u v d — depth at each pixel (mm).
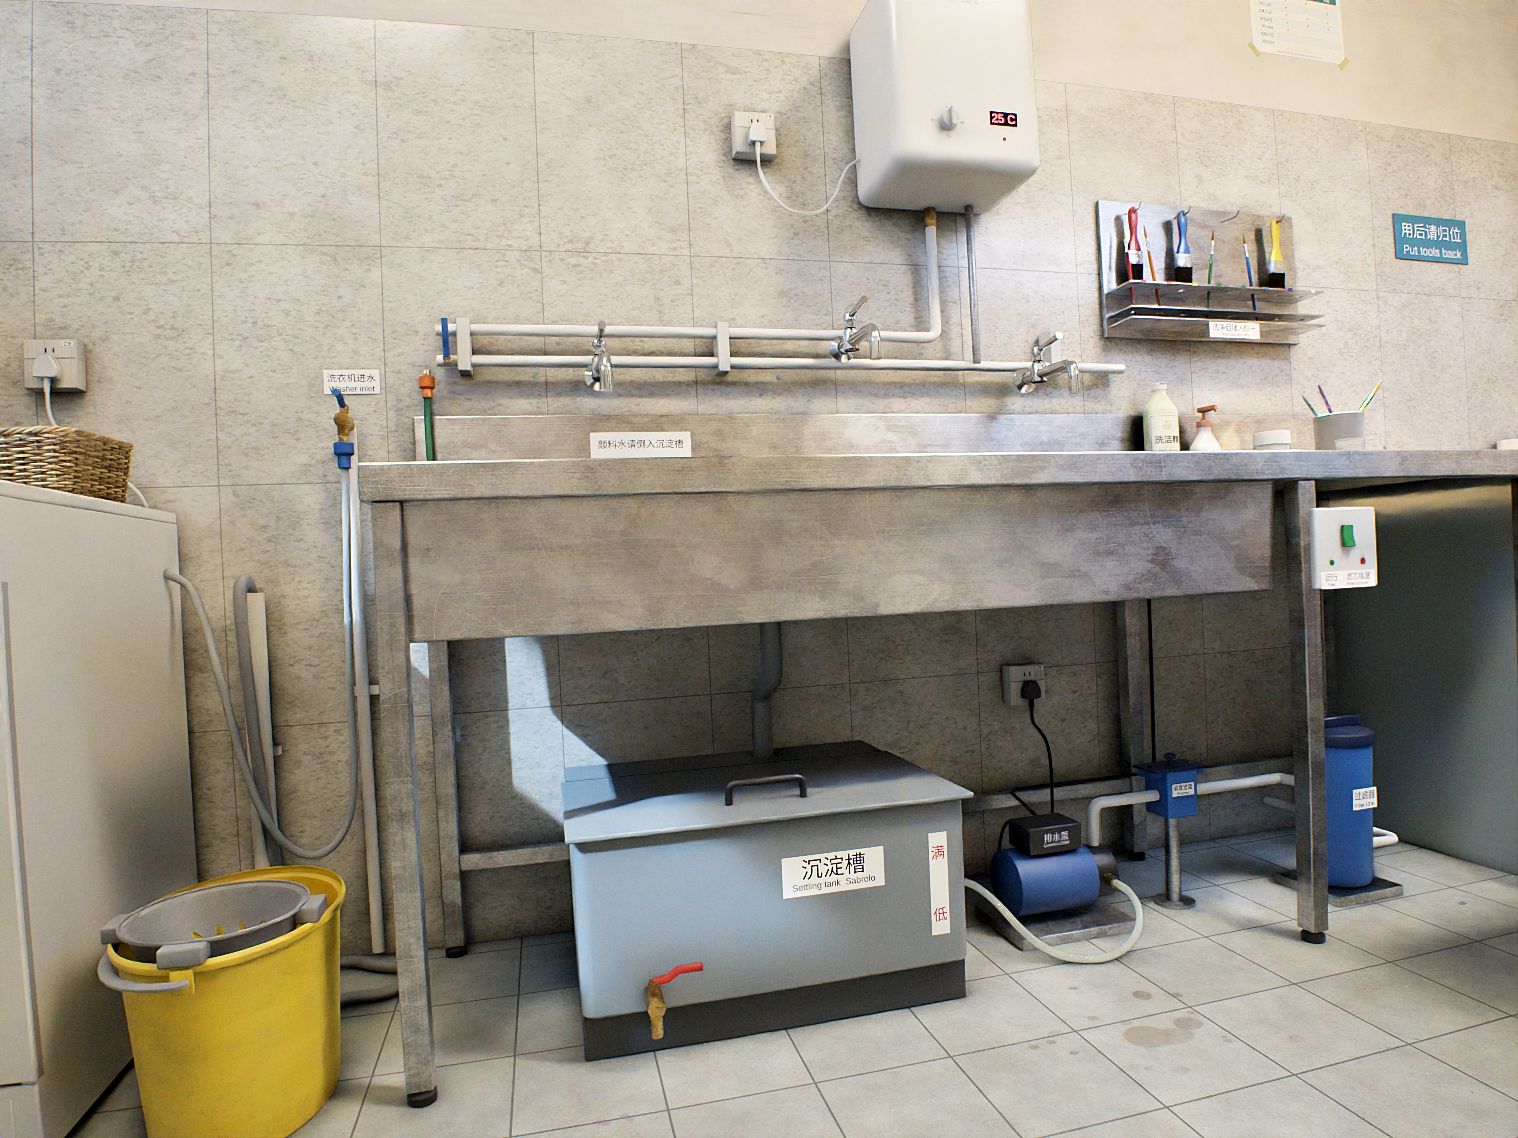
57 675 1126
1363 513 1506
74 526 1188
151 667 1408
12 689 1025
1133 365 2041
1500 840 1757
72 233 1530
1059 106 2000
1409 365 2241
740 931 1281
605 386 1511
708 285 1805
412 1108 1146
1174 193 2072
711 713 1802
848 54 1879
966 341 1940
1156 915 1664
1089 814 1673
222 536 1589
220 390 1589
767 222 1835
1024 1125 1056
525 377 1718
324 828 1628
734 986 1278
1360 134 2210
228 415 1592
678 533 1256
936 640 1919
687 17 1796
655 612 1253
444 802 1622
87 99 1535
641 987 1246
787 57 1847
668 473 1219
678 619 1261
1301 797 1508
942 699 1922
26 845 1033
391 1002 1453
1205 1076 1131
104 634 1258
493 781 1701
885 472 1294
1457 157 2291
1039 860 1611
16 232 1509
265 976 1060
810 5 1859
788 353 1844
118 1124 1116
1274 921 1599
